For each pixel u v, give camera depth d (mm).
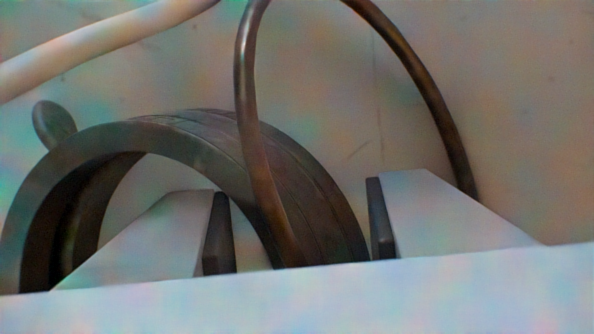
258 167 177
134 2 239
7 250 222
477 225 175
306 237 199
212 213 198
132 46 239
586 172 220
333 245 203
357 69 229
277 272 106
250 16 186
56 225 225
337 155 230
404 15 227
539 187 222
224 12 235
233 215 236
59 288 165
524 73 222
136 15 168
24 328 99
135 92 239
